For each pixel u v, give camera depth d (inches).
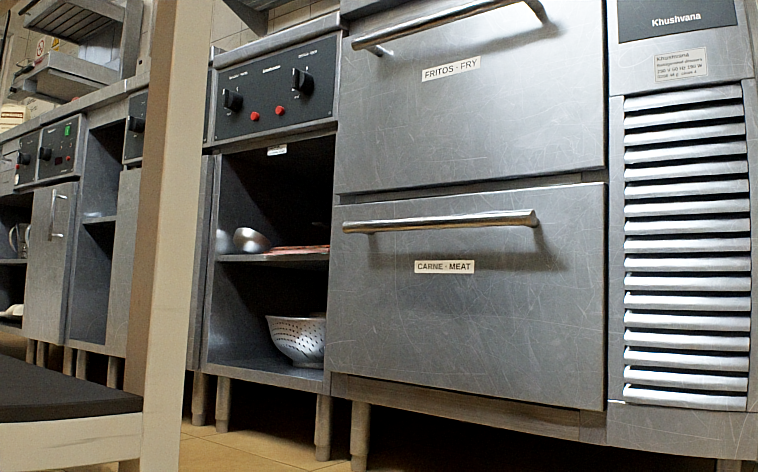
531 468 45.33
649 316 29.74
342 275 42.74
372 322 40.55
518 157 35.07
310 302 63.37
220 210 54.49
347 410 65.63
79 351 69.49
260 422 57.45
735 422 26.48
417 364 37.90
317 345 49.82
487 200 36.03
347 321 41.96
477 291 35.78
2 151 89.40
